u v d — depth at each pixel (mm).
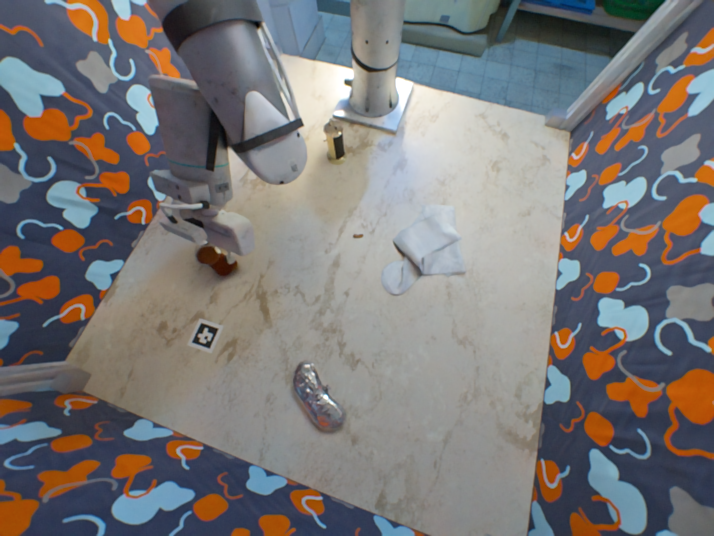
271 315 552
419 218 617
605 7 1669
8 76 342
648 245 387
